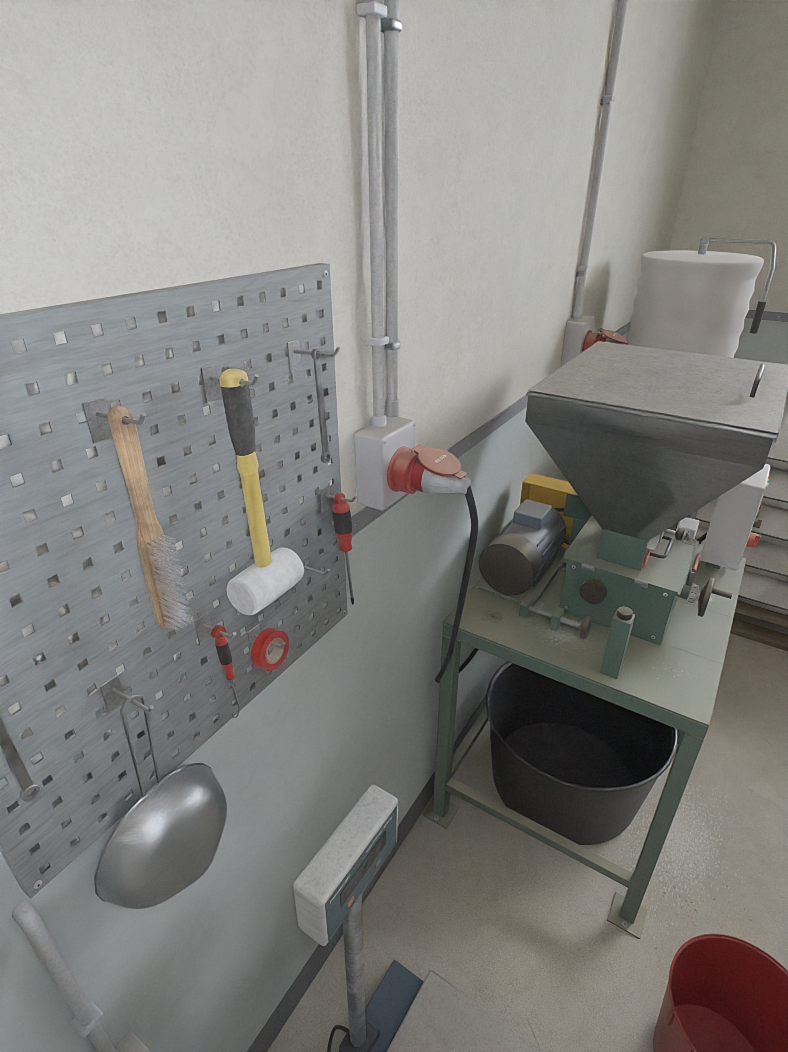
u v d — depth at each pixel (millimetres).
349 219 867
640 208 2245
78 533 635
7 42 468
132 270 607
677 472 1160
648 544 1410
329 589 1061
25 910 691
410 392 1152
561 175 1502
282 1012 1435
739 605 2681
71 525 606
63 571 612
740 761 2130
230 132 660
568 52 1342
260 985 1295
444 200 1070
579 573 1504
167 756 820
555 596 1644
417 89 919
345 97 794
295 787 1188
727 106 2580
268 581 788
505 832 1898
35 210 517
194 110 617
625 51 1652
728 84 2548
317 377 807
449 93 994
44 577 596
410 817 1871
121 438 575
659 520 1303
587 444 1221
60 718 657
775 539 2468
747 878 1773
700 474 1135
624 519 1360
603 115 1611
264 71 676
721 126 2619
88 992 840
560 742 2198
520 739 2209
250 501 749
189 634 792
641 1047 1427
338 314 904
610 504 1341
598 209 1824
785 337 2820
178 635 776
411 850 1847
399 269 1009
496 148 1180
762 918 1676
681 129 2461
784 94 2469
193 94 611
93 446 603
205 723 870
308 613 1024
